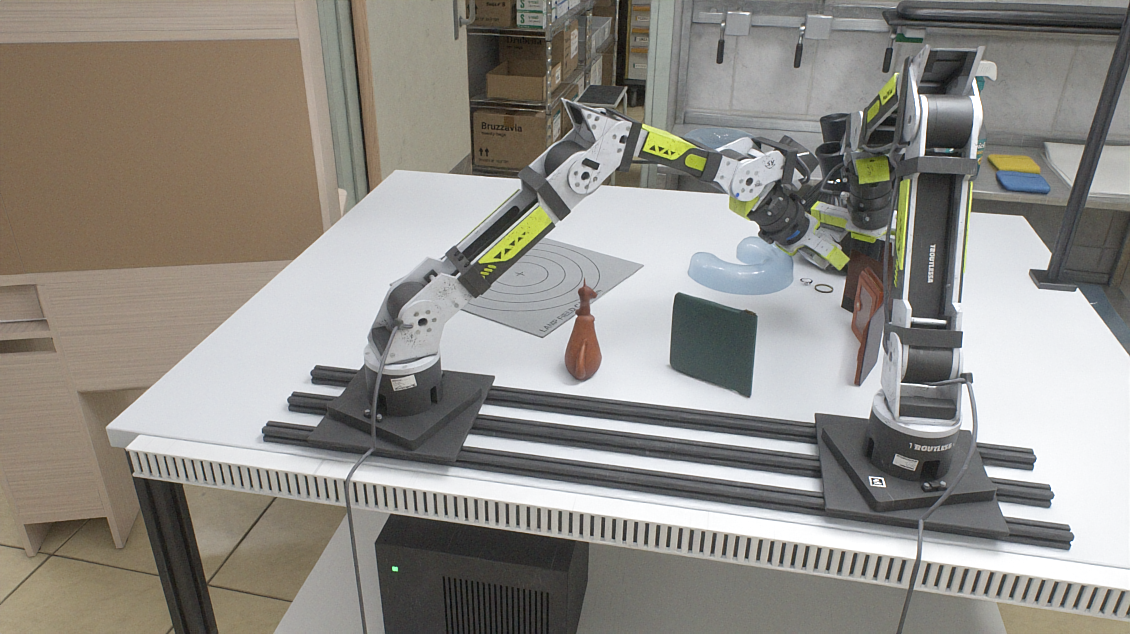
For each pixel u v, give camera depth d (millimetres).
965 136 928
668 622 1646
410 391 1052
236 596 2001
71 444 1978
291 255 1844
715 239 1670
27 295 1846
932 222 976
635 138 1044
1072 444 1096
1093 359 1282
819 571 954
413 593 1499
